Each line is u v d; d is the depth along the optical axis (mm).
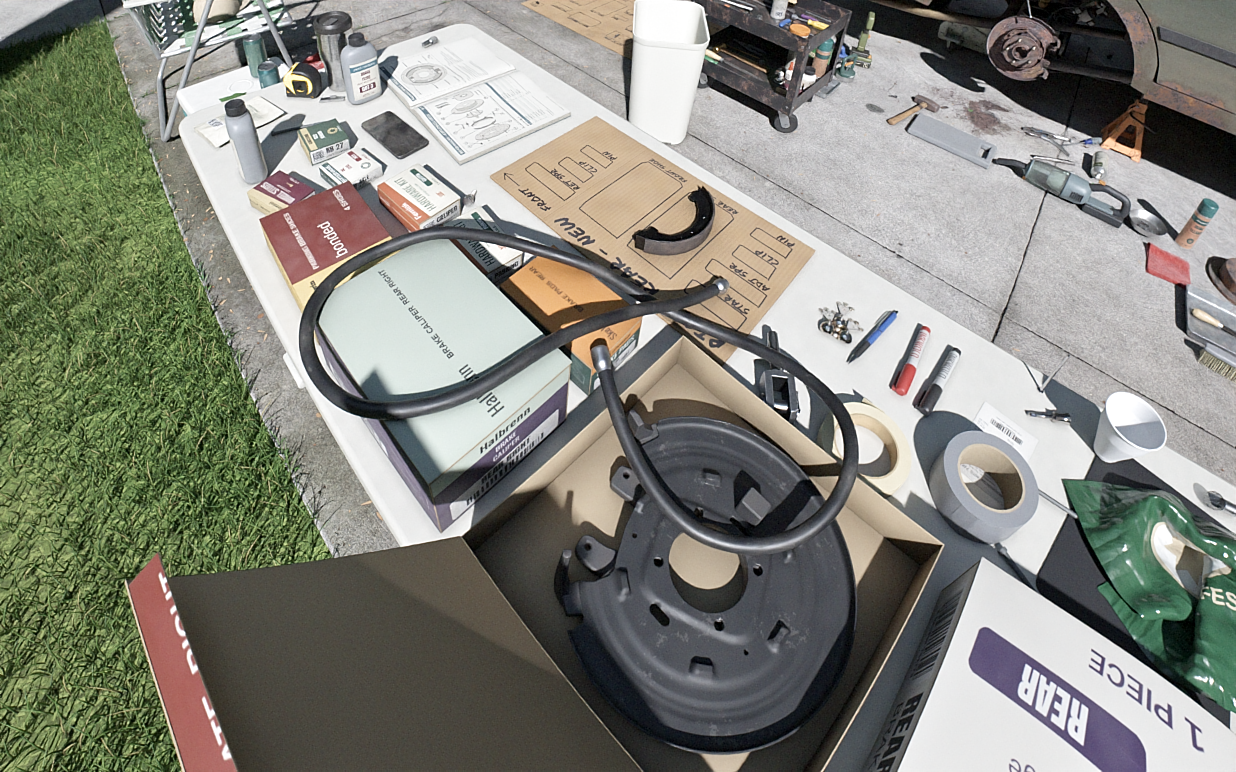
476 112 1229
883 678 442
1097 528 531
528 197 1021
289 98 1252
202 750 193
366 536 1083
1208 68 1829
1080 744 326
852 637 462
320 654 296
